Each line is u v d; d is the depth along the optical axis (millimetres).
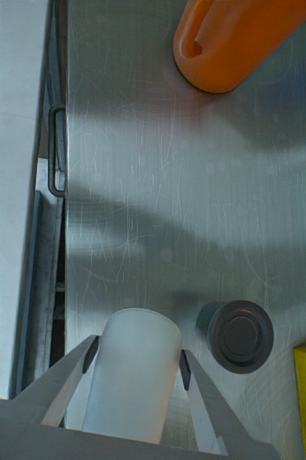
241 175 362
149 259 321
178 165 341
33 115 297
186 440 313
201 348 327
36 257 957
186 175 342
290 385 353
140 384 152
